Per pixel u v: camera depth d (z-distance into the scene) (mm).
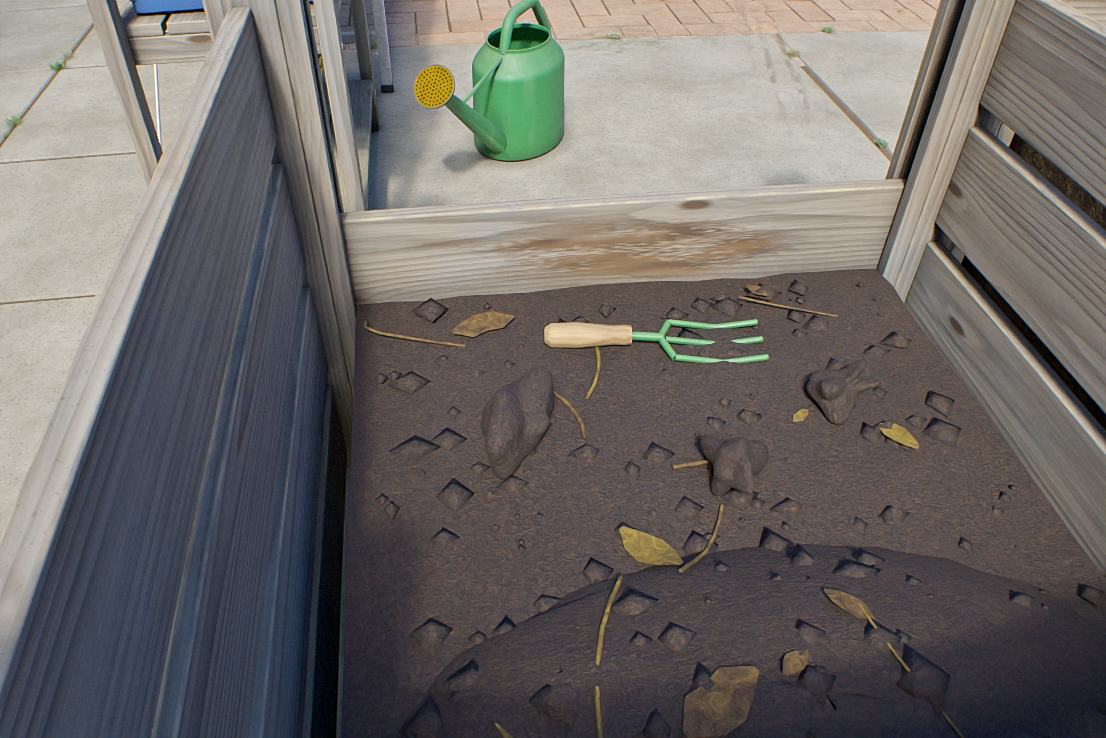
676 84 2309
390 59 2423
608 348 990
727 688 580
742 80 2339
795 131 2100
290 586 739
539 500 816
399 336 991
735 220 1057
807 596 656
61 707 307
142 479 415
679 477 833
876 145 2062
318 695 817
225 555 548
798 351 982
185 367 500
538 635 669
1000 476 847
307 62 820
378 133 2061
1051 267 865
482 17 2702
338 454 1116
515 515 801
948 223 1043
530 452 845
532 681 620
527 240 1030
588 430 885
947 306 1062
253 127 749
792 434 883
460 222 1000
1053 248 860
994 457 868
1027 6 859
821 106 2218
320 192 920
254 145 748
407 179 1888
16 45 2529
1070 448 859
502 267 1055
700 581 699
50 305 1526
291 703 696
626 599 679
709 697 575
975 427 902
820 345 990
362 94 1902
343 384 1118
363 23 1879
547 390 861
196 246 544
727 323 1015
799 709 571
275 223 818
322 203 930
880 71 2414
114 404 388
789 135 2082
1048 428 891
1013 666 614
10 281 1581
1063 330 856
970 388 1028
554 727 591
